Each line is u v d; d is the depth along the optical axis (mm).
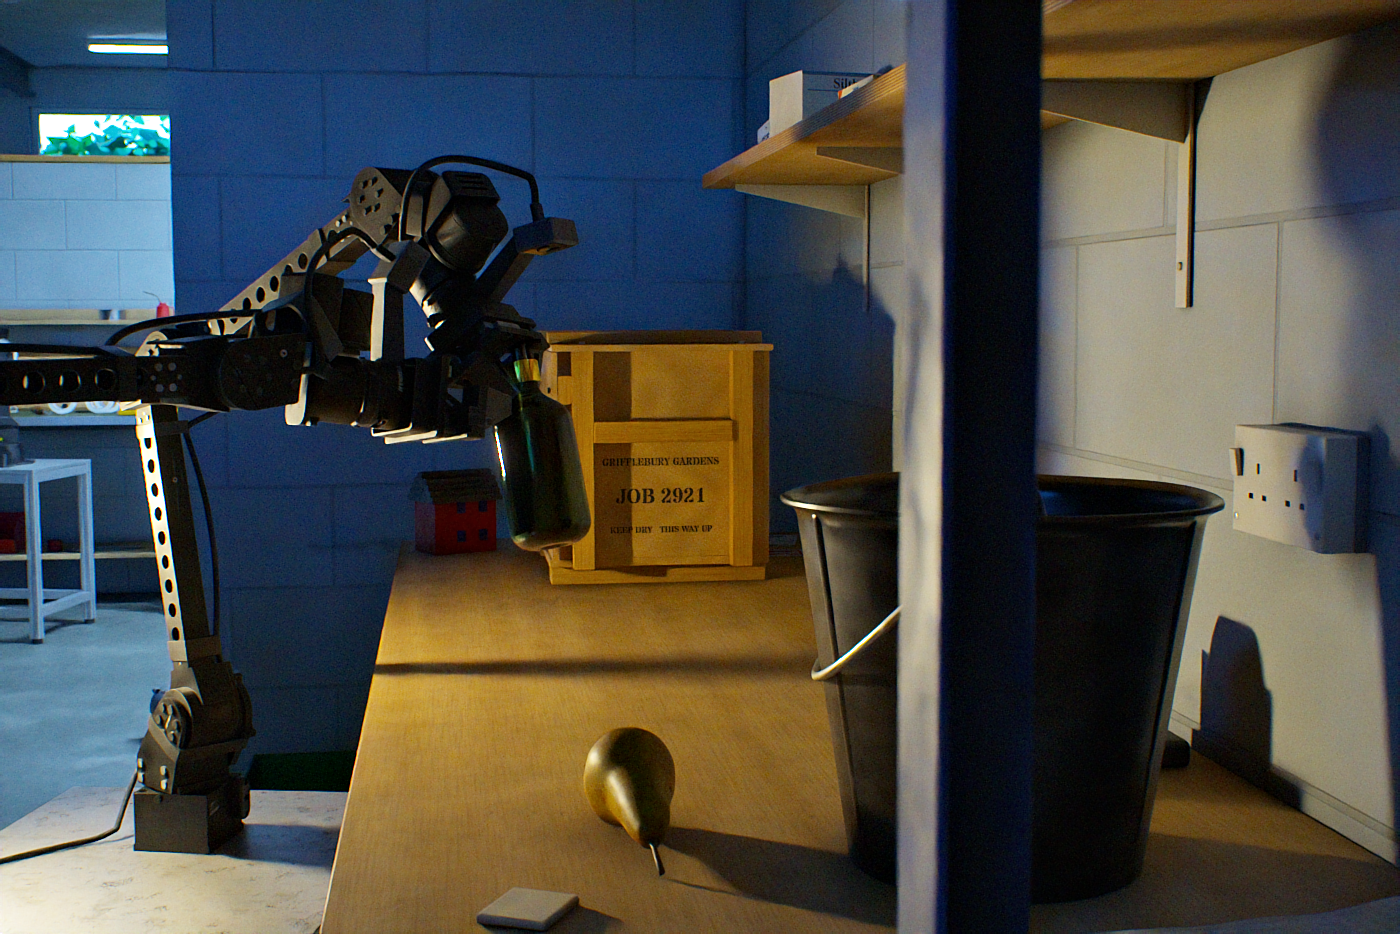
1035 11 422
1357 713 1271
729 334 2538
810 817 1340
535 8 3747
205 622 1903
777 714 1686
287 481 3760
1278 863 1225
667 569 2525
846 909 1132
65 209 7734
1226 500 1480
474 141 3753
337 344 1400
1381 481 1233
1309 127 1328
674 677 1860
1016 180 425
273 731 3803
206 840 1885
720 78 3818
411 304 3765
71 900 1738
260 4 3664
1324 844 1268
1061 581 1087
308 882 1792
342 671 3814
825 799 1389
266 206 3703
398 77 3719
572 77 3771
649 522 2486
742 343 2462
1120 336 1708
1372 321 1242
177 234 3682
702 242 3844
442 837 1291
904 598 429
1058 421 1886
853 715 1175
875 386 2694
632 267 3827
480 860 1236
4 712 5530
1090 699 1112
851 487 1327
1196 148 1529
